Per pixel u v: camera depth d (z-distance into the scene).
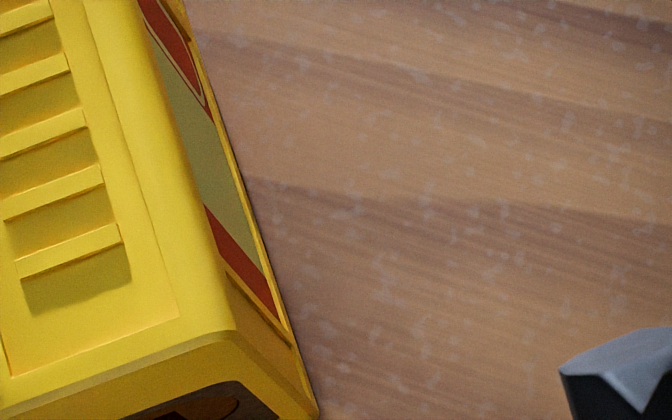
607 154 0.167
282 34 0.176
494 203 0.168
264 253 0.166
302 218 0.171
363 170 0.171
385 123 0.172
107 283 0.132
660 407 0.069
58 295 0.133
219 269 0.133
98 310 0.132
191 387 0.139
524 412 0.162
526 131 0.169
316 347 0.167
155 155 0.134
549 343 0.163
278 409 0.154
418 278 0.167
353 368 0.166
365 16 0.175
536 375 0.163
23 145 0.136
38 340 0.132
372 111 0.173
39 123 0.136
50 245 0.134
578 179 0.167
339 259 0.169
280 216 0.171
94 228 0.134
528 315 0.164
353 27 0.175
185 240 0.132
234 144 0.174
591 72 0.170
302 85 0.175
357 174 0.171
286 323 0.163
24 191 0.135
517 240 0.167
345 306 0.168
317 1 0.177
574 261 0.165
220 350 0.132
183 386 0.138
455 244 0.167
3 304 0.133
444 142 0.170
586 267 0.165
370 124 0.172
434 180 0.170
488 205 0.168
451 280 0.167
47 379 0.130
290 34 0.176
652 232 0.165
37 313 0.132
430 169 0.170
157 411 0.143
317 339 0.167
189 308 0.130
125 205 0.134
